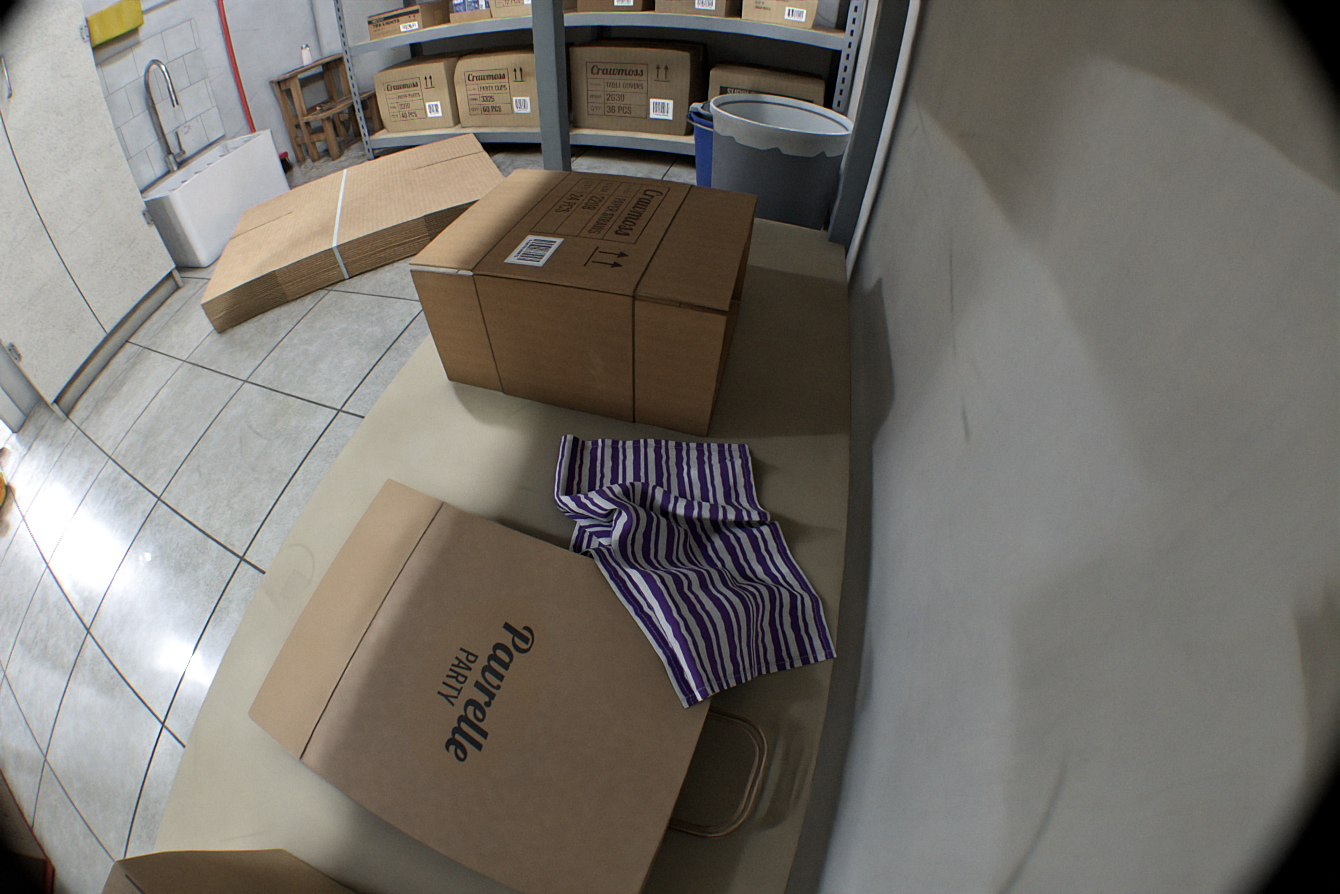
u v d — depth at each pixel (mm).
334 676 303
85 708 371
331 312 998
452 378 548
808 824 345
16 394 715
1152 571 112
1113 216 154
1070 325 195
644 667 328
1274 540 58
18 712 281
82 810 245
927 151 460
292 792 266
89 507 621
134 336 994
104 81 664
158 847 182
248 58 1268
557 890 223
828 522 452
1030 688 162
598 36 1477
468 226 468
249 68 1303
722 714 326
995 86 275
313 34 1530
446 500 458
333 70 1726
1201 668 74
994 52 267
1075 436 181
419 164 1320
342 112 1927
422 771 268
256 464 726
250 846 222
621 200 500
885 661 339
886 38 496
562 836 249
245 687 317
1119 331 153
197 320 1015
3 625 375
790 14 1026
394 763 268
